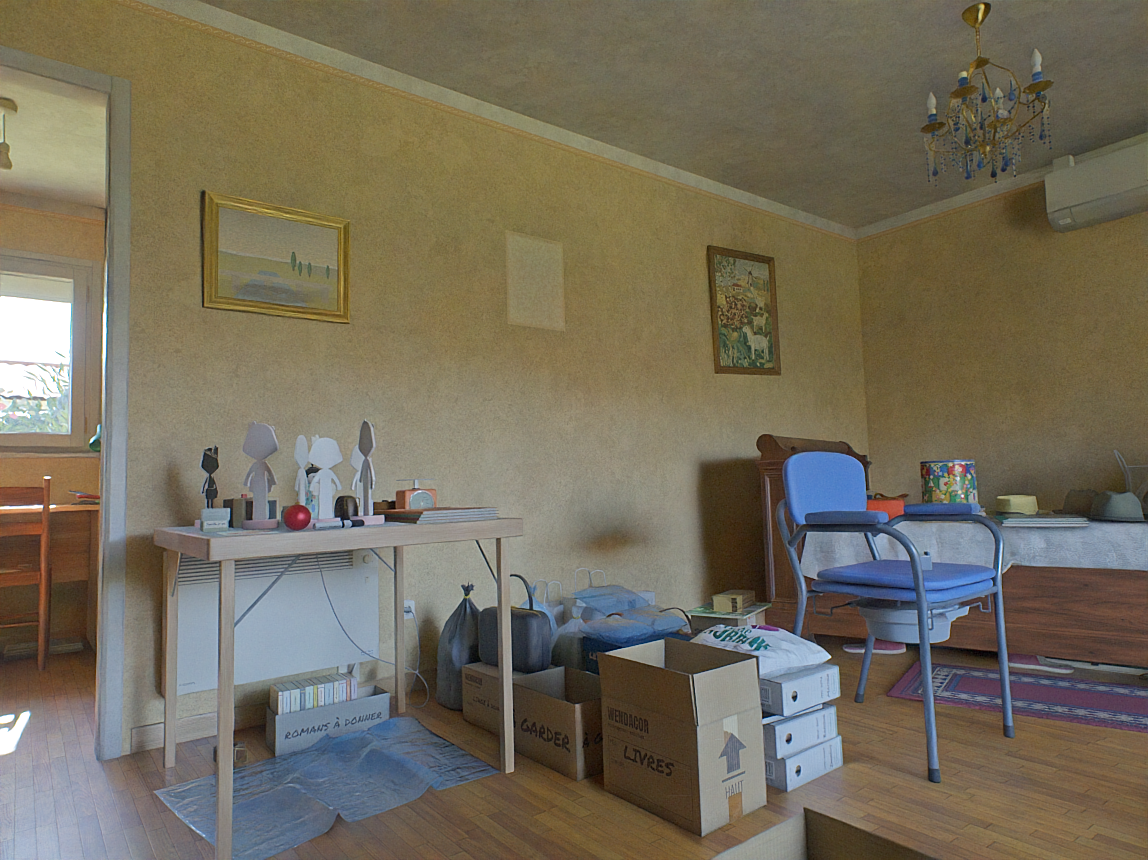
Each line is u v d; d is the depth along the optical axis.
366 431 1.976
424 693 2.767
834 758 1.935
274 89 2.659
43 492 3.422
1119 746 2.044
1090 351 3.913
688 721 1.617
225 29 2.570
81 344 4.144
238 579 2.430
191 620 2.272
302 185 2.692
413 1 2.552
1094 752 2.004
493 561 3.061
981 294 4.360
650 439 3.677
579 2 2.583
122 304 2.301
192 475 2.393
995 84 3.225
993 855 1.480
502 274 3.205
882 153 3.865
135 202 2.357
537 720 2.043
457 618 2.608
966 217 4.440
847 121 3.505
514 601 3.109
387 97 2.933
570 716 1.925
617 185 3.676
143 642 2.274
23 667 3.459
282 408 2.584
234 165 2.552
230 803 1.554
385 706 2.362
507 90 3.133
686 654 1.936
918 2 2.650
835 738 1.946
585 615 2.899
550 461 3.284
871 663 3.009
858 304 4.979
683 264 3.931
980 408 4.349
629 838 1.588
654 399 3.717
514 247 3.255
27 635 3.902
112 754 2.195
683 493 3.792
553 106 3.276
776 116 3.433
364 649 2.597
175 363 2.389
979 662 2.980
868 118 3.484
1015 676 2.735
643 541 3.592
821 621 3.144
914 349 4.677
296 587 2.471
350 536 1.725
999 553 2.178
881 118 3.489
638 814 1.701
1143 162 3.589
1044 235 4.101
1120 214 3.757
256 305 2.541
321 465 1.939
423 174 3.004
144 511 2.303
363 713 2.320
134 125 2.374
